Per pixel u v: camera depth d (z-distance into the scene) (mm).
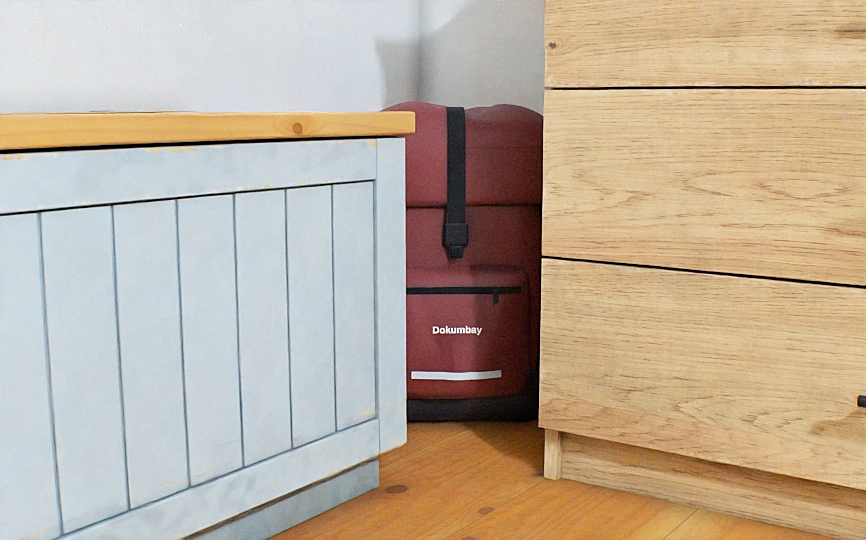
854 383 990
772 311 1031
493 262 1415
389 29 1729
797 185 999
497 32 1704
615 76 1099
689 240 1074
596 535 1071
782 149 1003
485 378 1406
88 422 836
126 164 839
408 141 1370
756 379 1050
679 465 1149
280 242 1006
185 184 893
